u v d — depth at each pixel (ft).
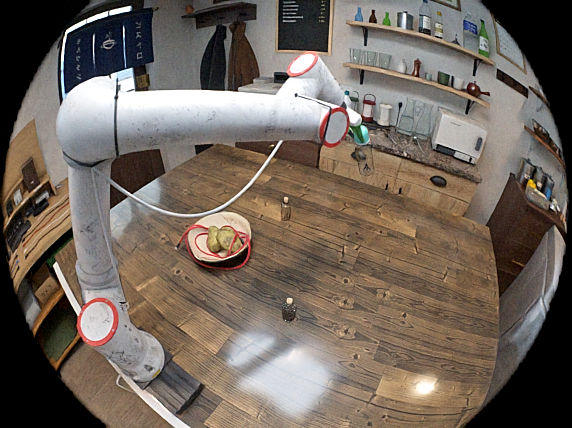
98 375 2.826
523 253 3.335
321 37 4.527
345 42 4.409
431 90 4.110
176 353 1.754
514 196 3.564
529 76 2.238
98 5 2.572
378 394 1.487
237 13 4.890
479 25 2.508
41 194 3.252
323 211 3.404
